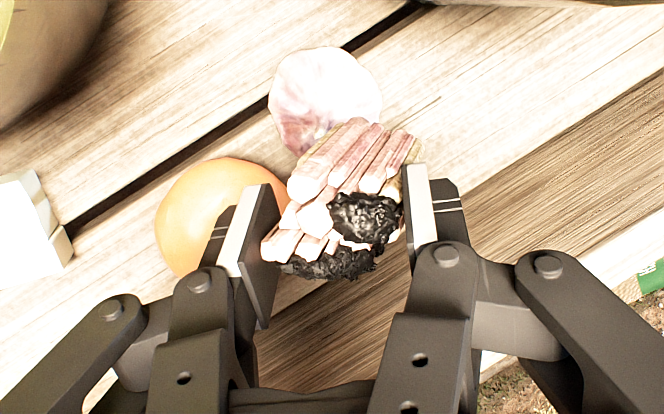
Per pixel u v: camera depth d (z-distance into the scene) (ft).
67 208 0.946
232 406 0.311
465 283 0.346
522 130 1.060
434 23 0.959
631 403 0.261
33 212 0.873
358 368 0.853
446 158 1.049
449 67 0.991
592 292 0.320
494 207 1.011
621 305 0.308
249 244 0.433
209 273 0.405
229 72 0.923
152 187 0.983
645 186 0.843
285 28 0.916
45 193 0.931
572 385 0.344
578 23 1.010
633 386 0.266
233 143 0.962
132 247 0.989
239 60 0.919
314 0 0.911
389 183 0.490
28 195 0.864
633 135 0.964
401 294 0.947
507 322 0.354
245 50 0.916
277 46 0.924
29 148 0.902
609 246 0.786
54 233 0.920
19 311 0.988
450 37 0.973
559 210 0.905
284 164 0.992
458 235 0.412
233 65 0.920
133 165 0.943
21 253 0.874
